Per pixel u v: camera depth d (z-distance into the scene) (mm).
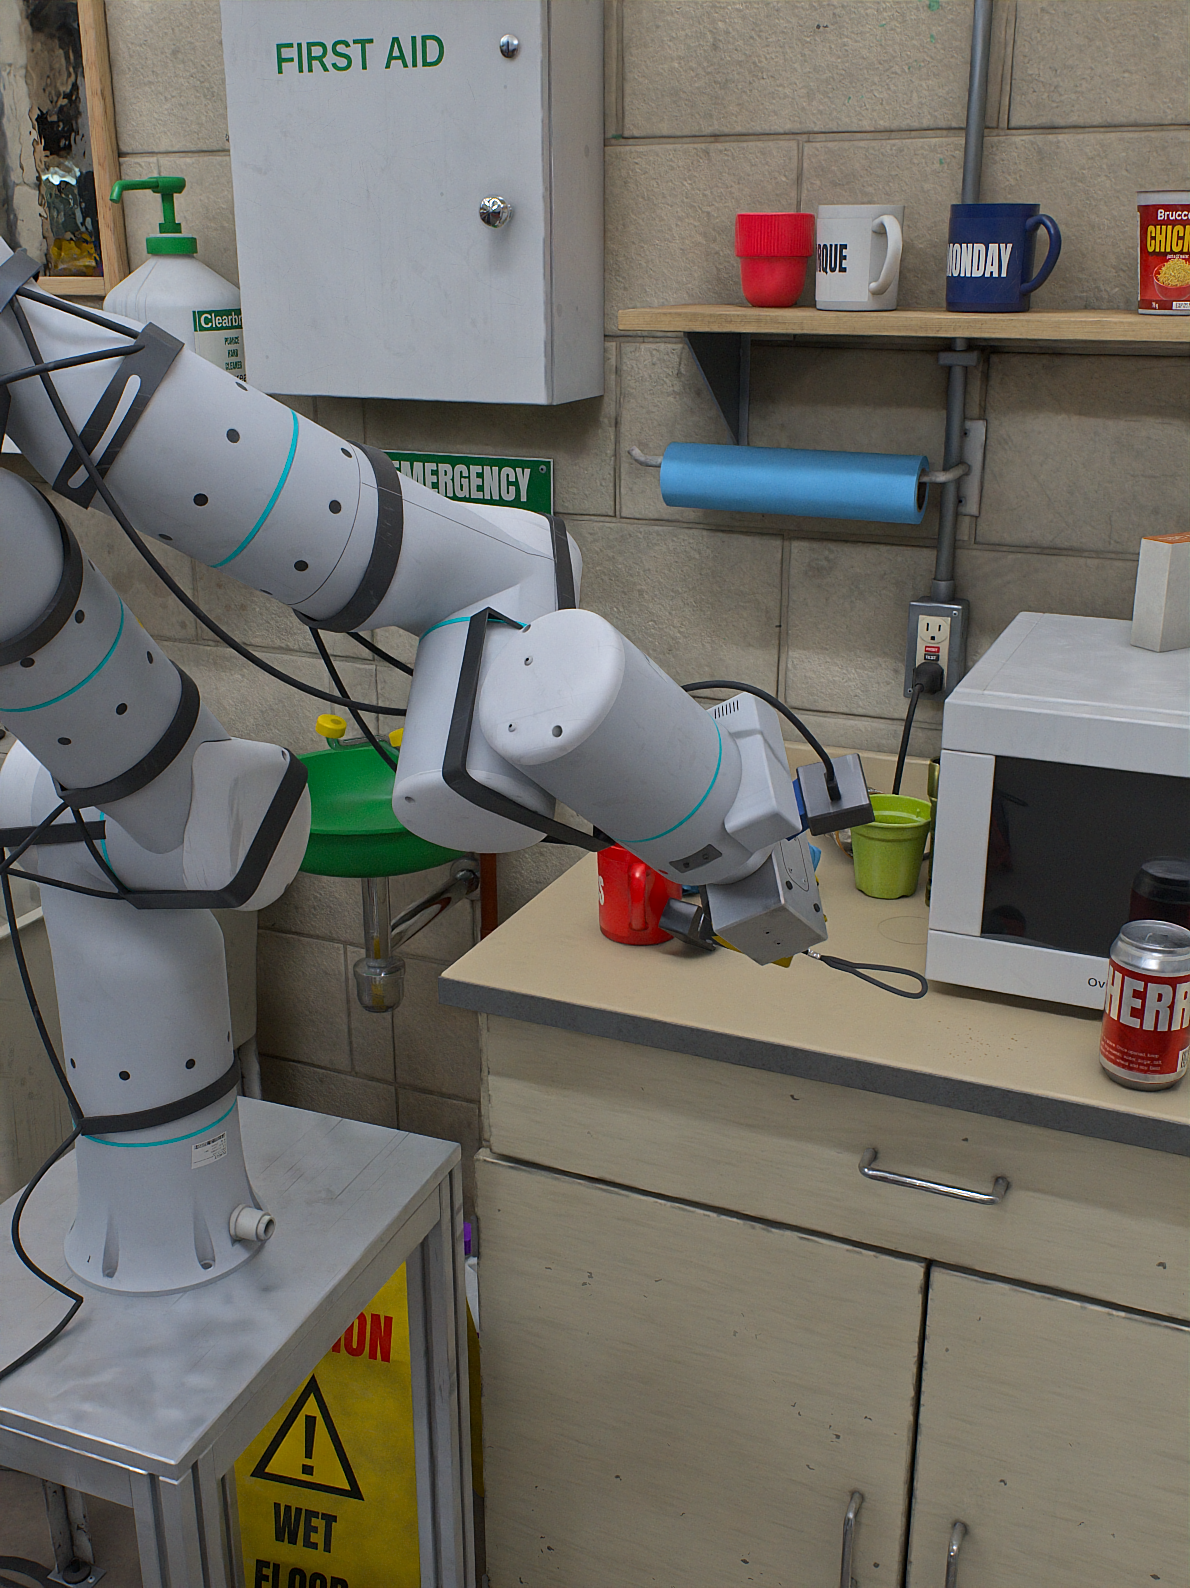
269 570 927
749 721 996
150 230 1987
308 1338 1197
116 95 1949
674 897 1498
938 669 1682
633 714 894
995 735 1307
